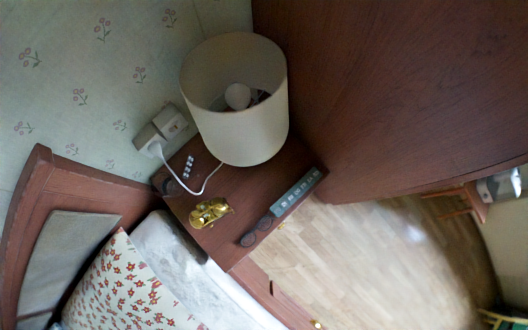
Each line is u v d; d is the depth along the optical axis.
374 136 0.393
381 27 0.199
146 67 0.312
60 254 0.330
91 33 0.175
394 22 0.177
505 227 0.601
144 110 0.392
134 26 0.226
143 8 0.211
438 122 0.226
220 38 0.293
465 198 1.027
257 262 1.051
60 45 0.143
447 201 1.075
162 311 0.413
